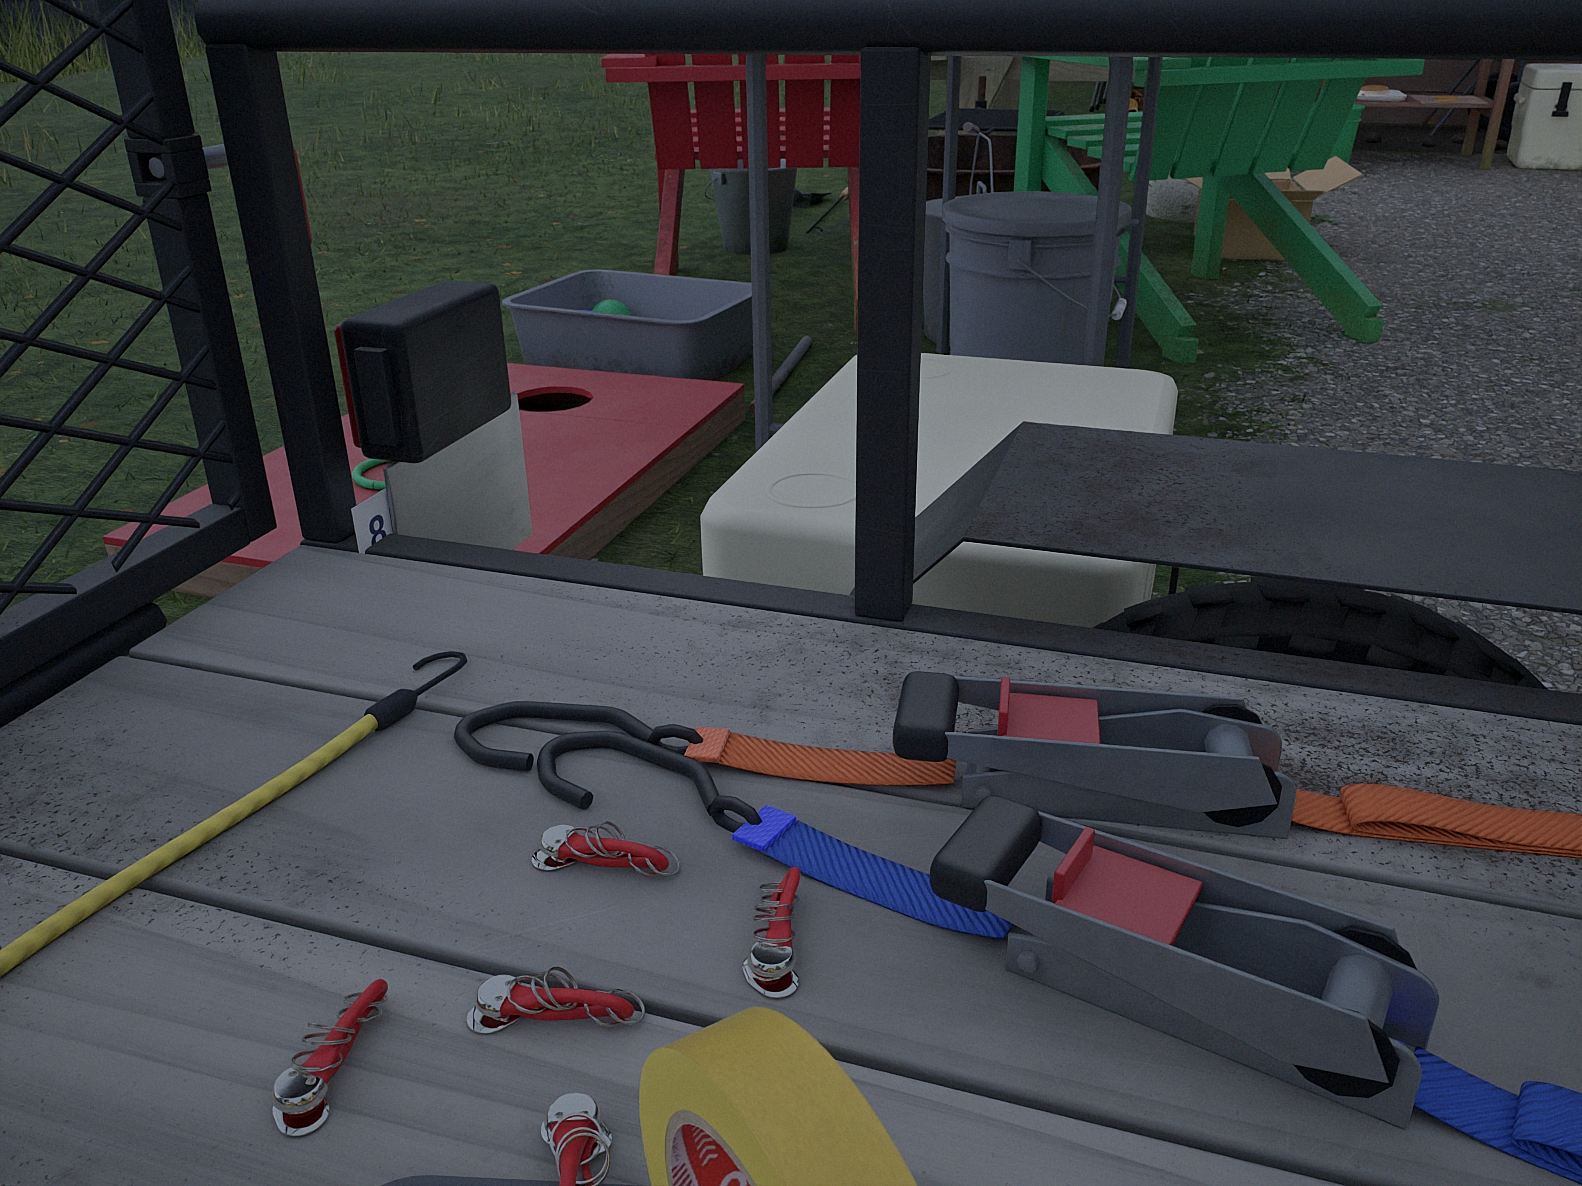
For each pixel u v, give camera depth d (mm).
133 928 480
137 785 565
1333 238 3780
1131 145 2856
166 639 688
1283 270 3397
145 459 2187
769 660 658
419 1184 372
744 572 1029
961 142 4189
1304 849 513
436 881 502
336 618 708
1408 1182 373
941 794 551
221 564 1674
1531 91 4837
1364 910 479
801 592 729
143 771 575
